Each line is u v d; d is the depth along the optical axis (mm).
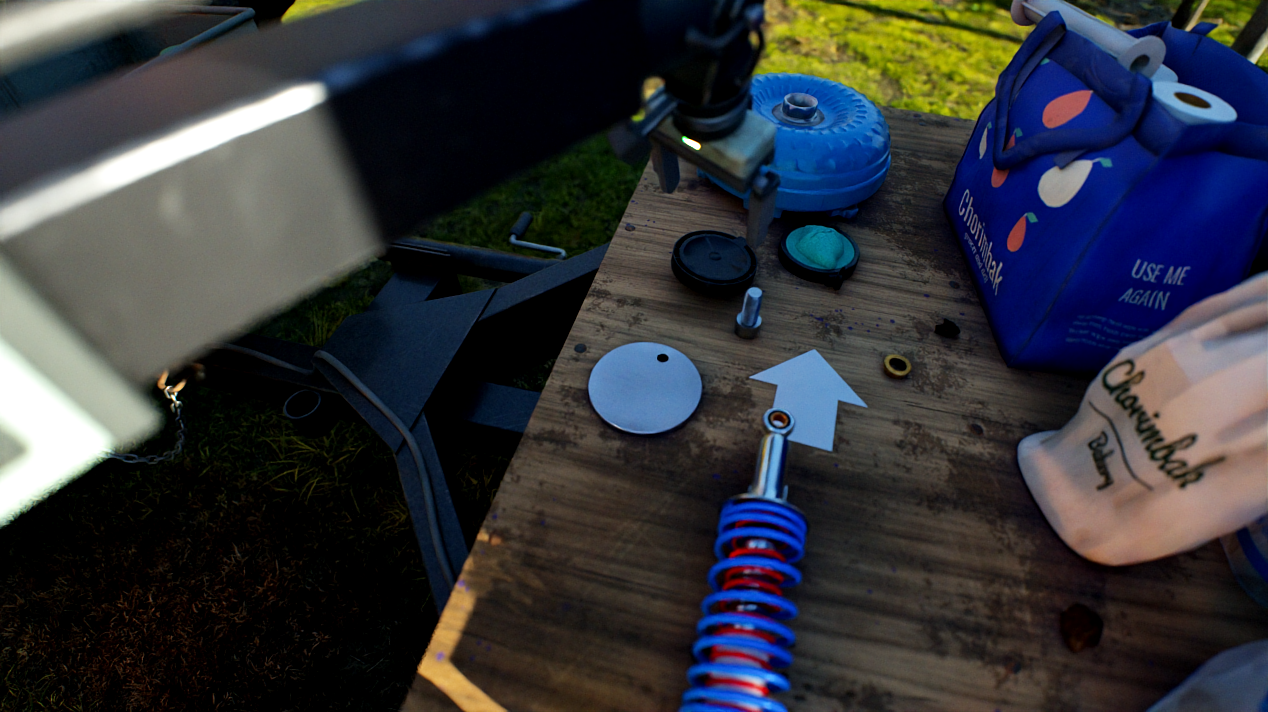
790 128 791
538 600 482
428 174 235
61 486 1137
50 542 1038
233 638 959
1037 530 532
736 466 573
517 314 851
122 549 1056
